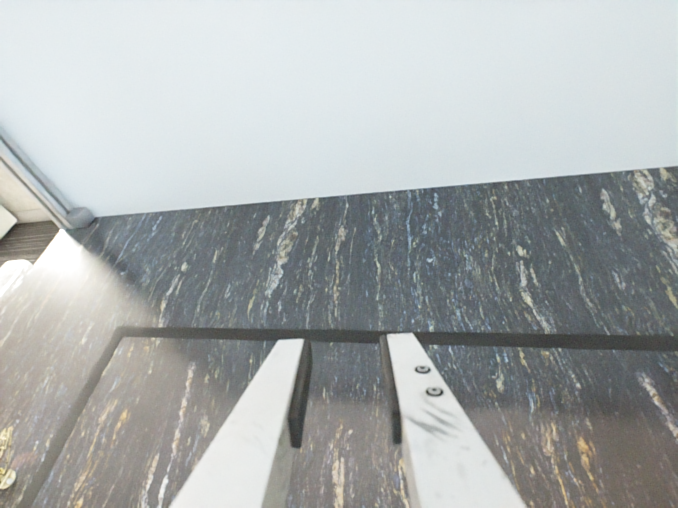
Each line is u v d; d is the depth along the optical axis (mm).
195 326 730
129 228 981
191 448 581
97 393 681
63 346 771
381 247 754
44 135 877
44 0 669
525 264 658
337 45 655
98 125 837
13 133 885
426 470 64
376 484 497
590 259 637
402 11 606
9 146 894
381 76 681
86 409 665
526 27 598
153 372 684
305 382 99
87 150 891
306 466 529
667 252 614
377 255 743
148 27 677
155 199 972
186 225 937
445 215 771
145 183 938
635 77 626
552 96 665
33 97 810
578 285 612
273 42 666
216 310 743
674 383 496
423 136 751
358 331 646
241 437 76
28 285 922
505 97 677
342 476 512
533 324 587
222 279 793
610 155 725
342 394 583
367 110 729
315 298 710
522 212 732
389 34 632
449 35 621
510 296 626
